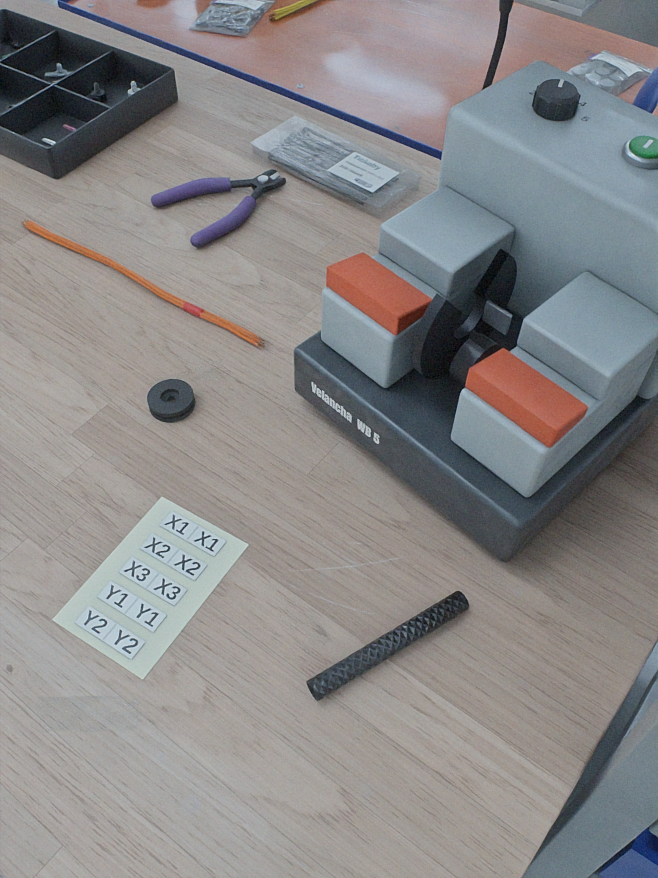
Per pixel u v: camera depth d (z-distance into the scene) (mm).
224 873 467
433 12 1344
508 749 509
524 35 1293
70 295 771
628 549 597
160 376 706
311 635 558
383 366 590
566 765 503
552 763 503
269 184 858
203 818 485
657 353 568
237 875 466
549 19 1328
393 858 471
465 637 556
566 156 551
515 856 471
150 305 761
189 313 754
